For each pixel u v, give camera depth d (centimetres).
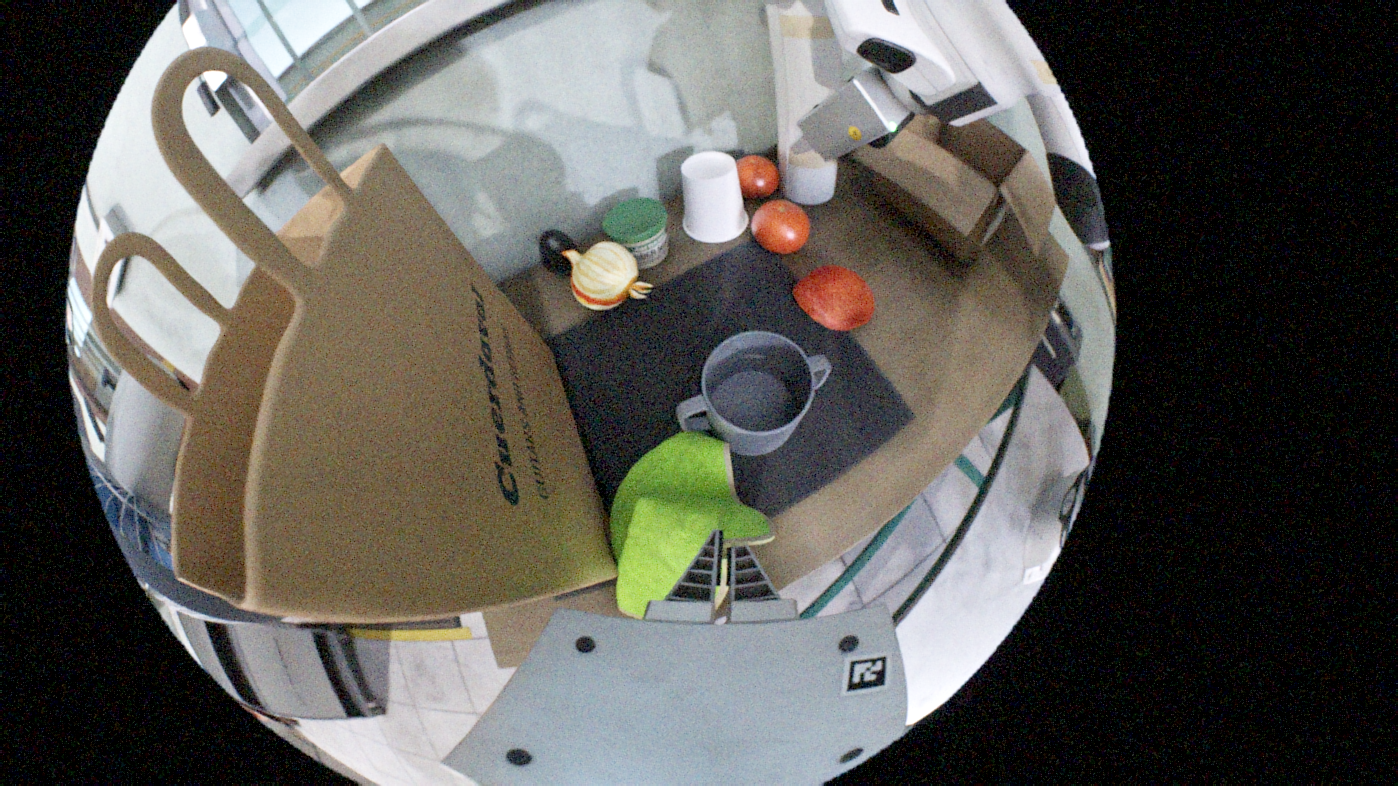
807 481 22.1
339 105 24.4
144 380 6.4
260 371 14.7
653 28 30.0
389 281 13.4
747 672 5.5
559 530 17.0
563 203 44.1
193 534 5.9
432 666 71.8
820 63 23.4
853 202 35.9
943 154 21.3
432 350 14.5
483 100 31.5
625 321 37.2
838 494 20.7
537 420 23.2
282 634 53.1
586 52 30.6
